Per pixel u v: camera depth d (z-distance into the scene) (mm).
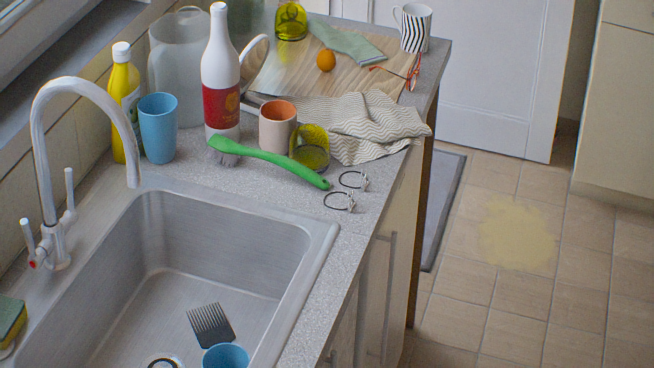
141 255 1783
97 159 1817
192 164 1820
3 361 1368
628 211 3269
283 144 1828
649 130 3030
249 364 1450
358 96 2009
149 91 2003
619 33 2902
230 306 1752
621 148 3106
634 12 2845
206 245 1772
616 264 3025
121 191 1738
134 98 1770
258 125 1939
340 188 1768
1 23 1577
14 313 1411
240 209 1706
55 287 1514
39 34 1691
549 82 3308
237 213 1710
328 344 1466
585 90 3467
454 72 3442
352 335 1867
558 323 2795
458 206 3276
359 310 1886
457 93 3482
